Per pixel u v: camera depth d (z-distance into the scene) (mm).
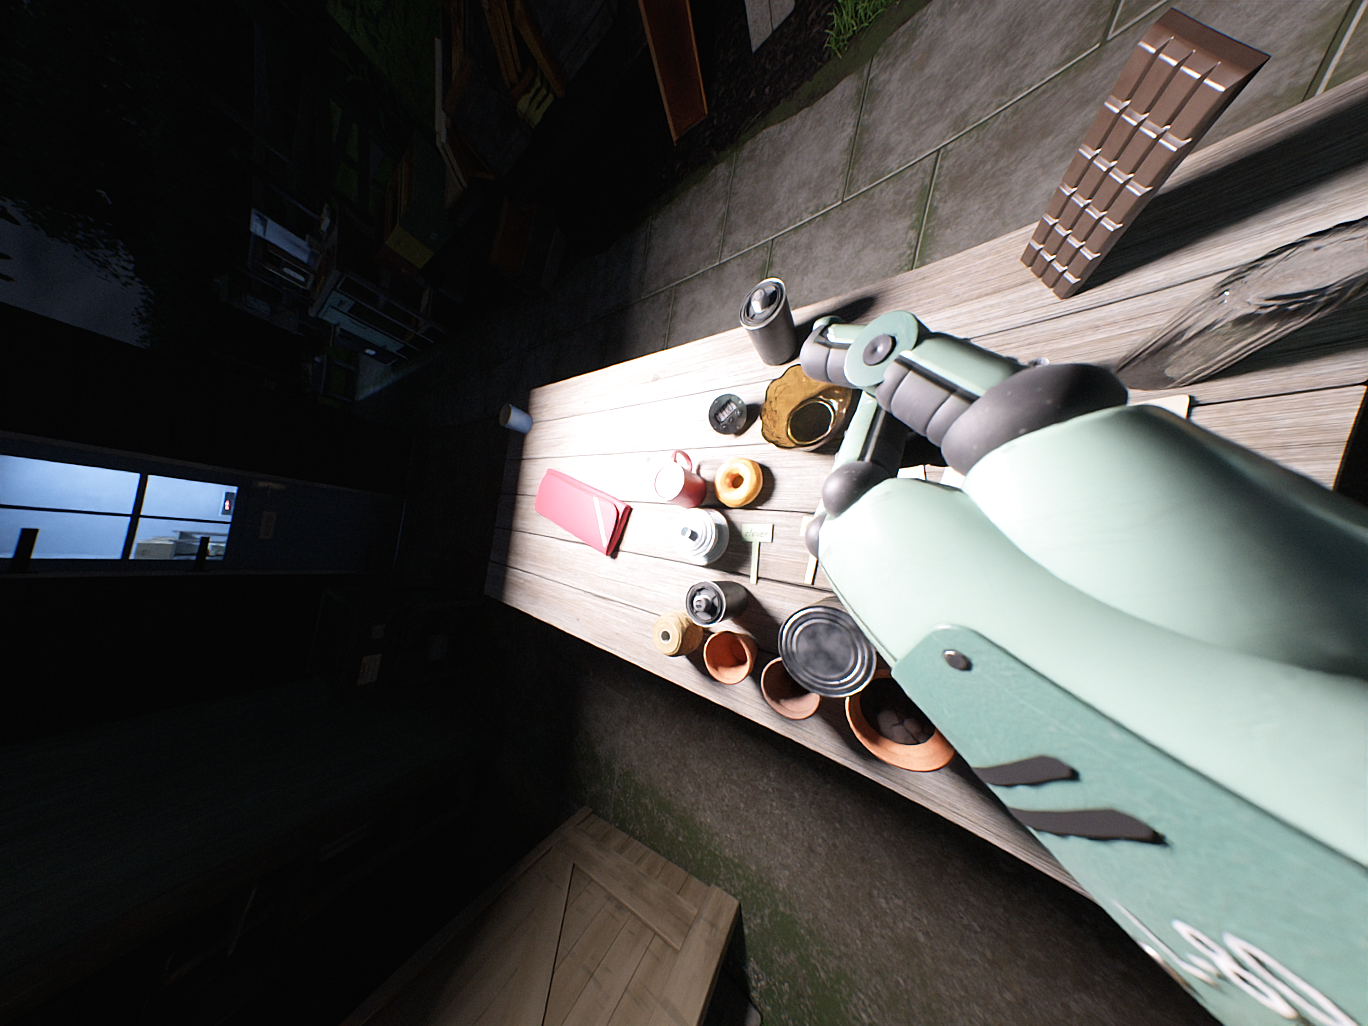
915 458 96
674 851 1485
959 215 1115
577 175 2531
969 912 951
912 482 58
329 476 3721
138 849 1588
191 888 1436
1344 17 845
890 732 396
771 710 550
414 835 2095
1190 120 280
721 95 1765
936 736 371
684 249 1818
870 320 521
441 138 2098
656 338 1881
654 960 1137
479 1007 1070
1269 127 363
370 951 2947
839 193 1348
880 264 1231
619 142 2207
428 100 4636
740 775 1342
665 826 1525
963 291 459
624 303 2082
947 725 54
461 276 3626
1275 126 362
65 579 2856
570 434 974
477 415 3246
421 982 1145
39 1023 3111
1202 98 274
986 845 937
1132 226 390
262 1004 2873
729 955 1310
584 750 1888
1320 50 848
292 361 8691
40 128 9705
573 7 1631
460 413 3505
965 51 1177
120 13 10210
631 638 750
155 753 2058
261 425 3355
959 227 1110
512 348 2940
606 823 1708
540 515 1024
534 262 2461
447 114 2044
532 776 2142
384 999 1106
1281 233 348
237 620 3405
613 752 1757
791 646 355
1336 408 323
